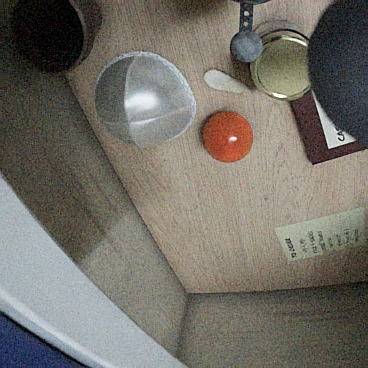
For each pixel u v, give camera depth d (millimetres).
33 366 57
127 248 585
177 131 467
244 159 506
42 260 58
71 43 372
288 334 703
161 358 105
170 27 371
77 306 66
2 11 310
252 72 307
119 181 589
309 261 682
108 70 411
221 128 411
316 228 598
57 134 421
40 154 383
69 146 448
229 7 341
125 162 551
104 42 395
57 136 421
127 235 593
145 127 412
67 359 70
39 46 338
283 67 296
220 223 629
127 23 373
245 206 583
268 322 748
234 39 204
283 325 727
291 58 287
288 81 306
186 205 606
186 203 602
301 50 279
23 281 52
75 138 464
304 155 480
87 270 452
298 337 687
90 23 297
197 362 714
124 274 559
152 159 536
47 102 403
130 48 398
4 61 321
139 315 588
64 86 443
